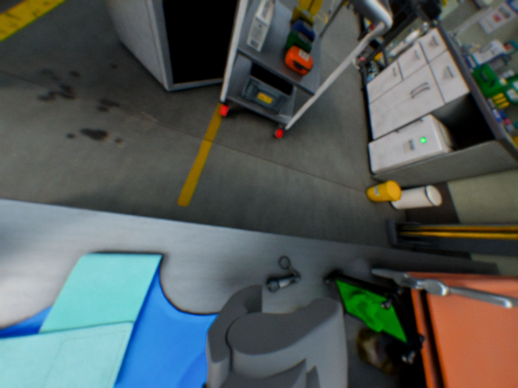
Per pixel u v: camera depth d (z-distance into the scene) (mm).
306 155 1421
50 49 804
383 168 1652
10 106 679
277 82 1212
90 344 161
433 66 1523
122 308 180
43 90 744
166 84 963
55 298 169
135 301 186
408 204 1661
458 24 2028
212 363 85
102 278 179
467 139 1615
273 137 1307
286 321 118
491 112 1082
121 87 900
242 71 1097
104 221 204
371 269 391
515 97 1220
